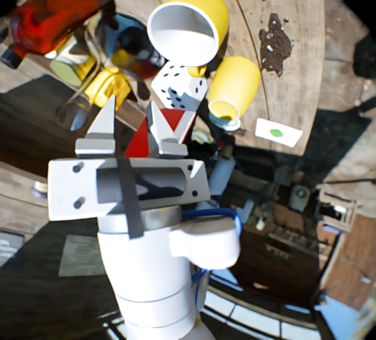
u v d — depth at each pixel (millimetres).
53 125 393
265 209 994
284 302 1751
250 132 414
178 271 88
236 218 98
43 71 285
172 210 100
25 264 375
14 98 245
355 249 1410
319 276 1669
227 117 238
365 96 366
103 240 85
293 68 151
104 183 83
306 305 1501
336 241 1697
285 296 1908
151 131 143
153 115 137
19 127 294
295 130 285
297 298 1748
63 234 523
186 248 74
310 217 1971
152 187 101
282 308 1669
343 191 1453
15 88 233
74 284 598
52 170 75
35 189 324
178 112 412
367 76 267
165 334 70
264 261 2452
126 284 76
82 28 189
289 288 1937
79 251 596
